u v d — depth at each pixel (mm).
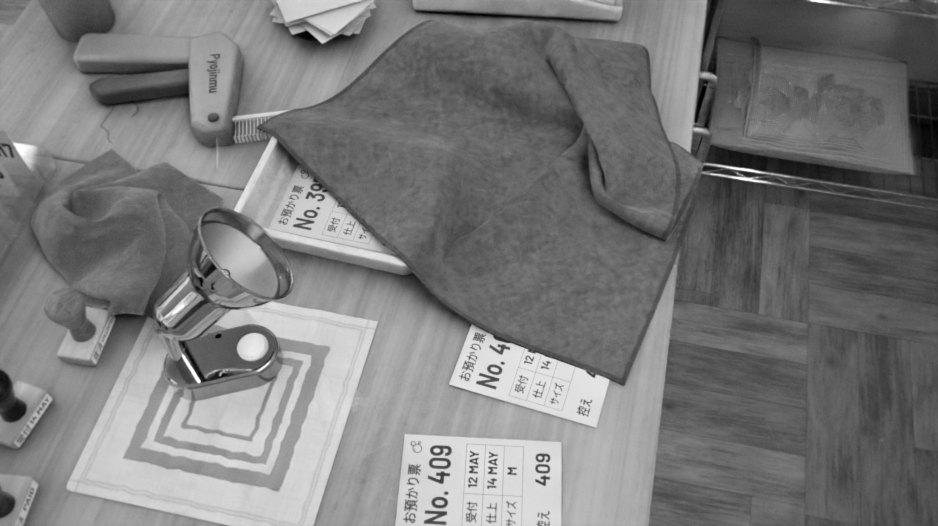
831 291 1770
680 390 1658
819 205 1886
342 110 818
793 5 1833
